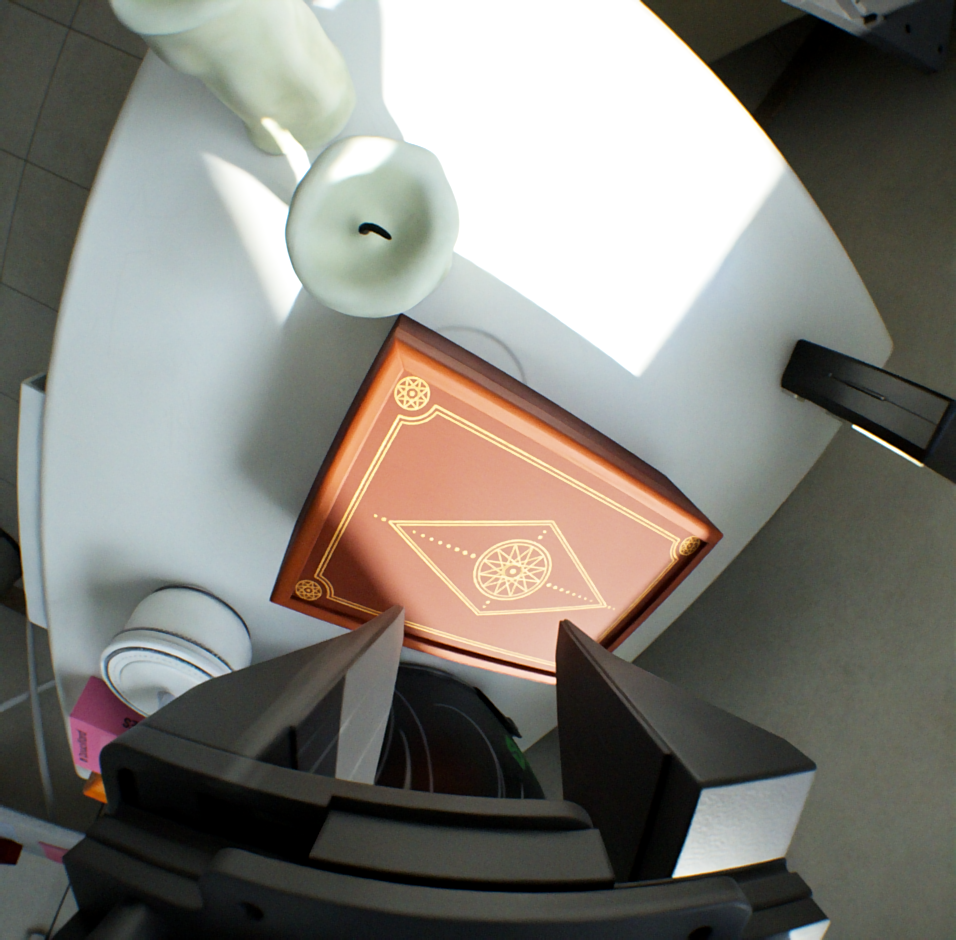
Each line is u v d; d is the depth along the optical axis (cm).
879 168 45.9
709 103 16.6
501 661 24.3
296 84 10.6
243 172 15.4
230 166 15.1
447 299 20.4
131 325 17.6
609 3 13.5
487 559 20.2
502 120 16.3
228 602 27.5
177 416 20.6
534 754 65.4
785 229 20.6
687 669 50.1
